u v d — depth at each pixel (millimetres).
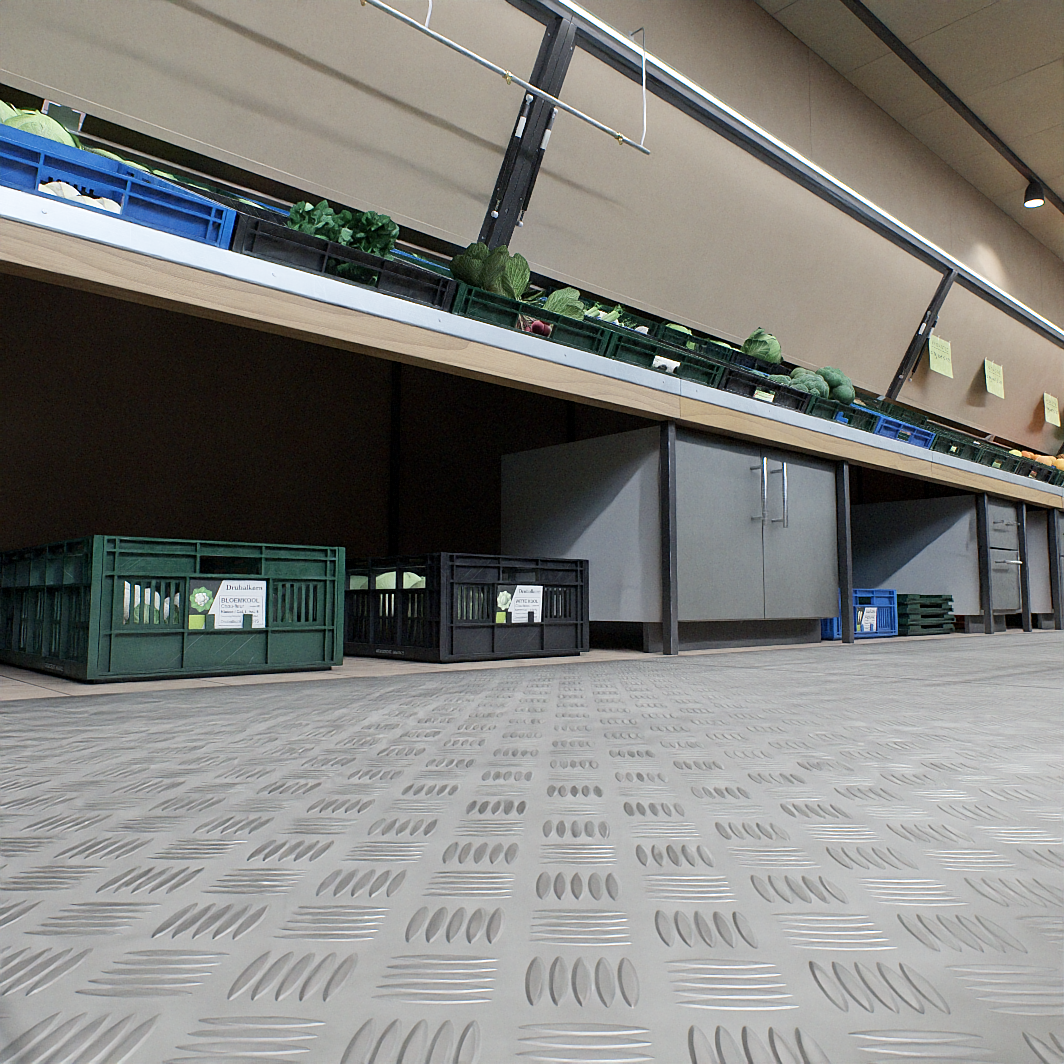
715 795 513
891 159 4295
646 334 2708
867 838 420
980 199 5108
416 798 504
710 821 452
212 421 2362
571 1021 236
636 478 2018
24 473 2043
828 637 2598
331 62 2357
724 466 2106
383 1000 248
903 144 4406
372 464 2701
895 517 3449
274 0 2209
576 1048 222
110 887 346
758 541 2185
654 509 1972
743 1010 243
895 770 590
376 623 1768
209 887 346
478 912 319
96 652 1191
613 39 2819
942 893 340
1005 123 4382
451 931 300
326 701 994
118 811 471
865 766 604
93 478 2146
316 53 2324
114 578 1214
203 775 569
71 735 739
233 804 488
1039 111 4274
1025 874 364
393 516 2721
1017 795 514
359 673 1383
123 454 2198
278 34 2249
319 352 2601
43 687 1150
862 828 438
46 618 1368
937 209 4652
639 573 1993
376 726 795
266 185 2447
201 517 2323
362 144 2507
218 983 259
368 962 274
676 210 3344
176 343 2309
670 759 630
